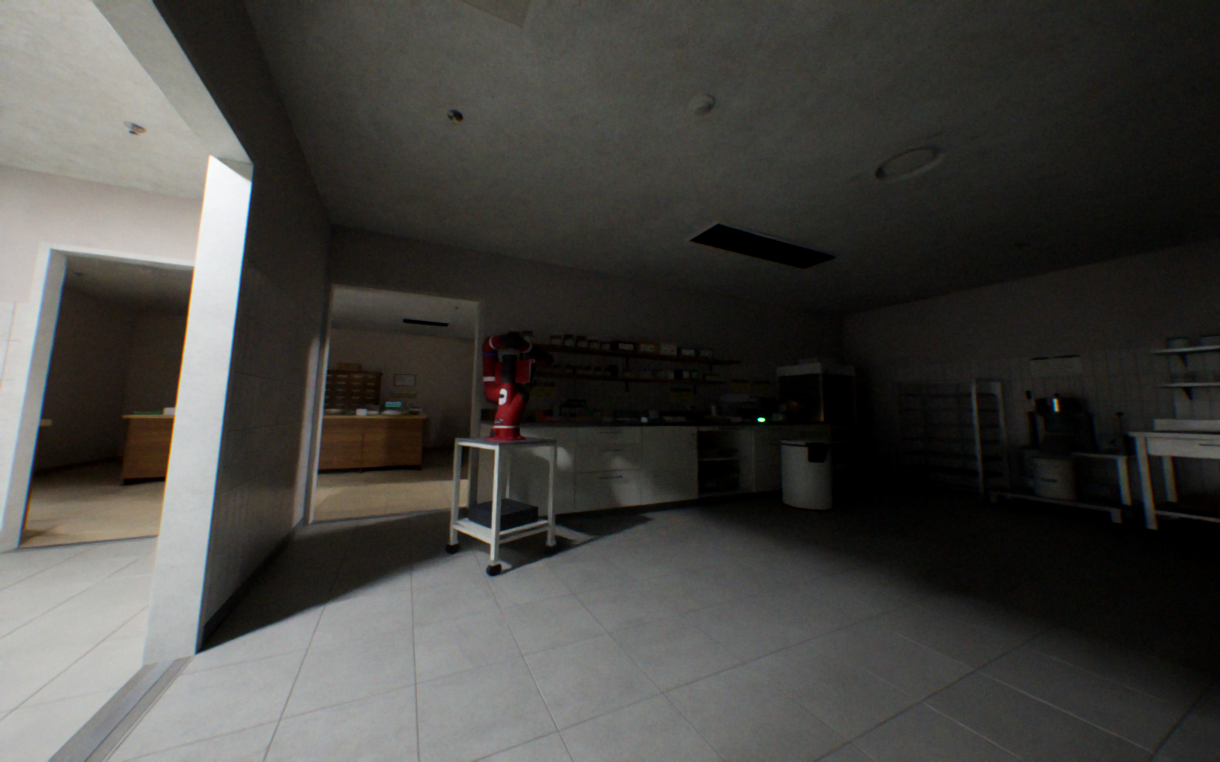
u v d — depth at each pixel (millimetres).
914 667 1143
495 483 1765
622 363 3519
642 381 3514
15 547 1989
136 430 3581
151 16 821
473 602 1491
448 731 896
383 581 1661
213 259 1257
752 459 3251
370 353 6387
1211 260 2692
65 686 1024
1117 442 2793
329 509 2802
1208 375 2675
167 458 3653
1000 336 3628
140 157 1947
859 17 1212
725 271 3439
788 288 3892
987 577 1778
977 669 1139
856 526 2546
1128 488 2733
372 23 1250
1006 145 1781
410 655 1169
